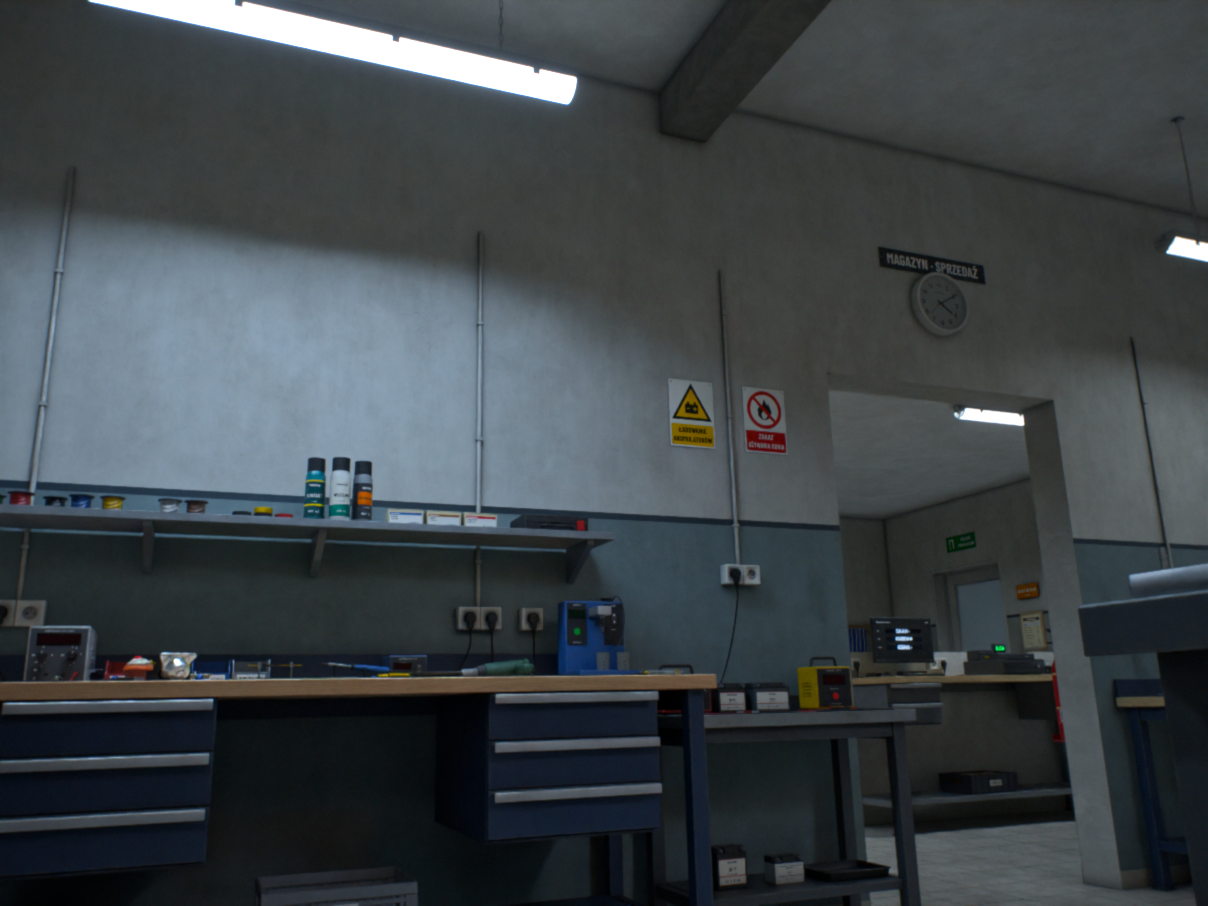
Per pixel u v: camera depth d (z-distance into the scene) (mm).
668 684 2800
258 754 3058
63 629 2690
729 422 3982
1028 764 7102
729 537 3873
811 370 4219
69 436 3070
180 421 3204
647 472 3804
